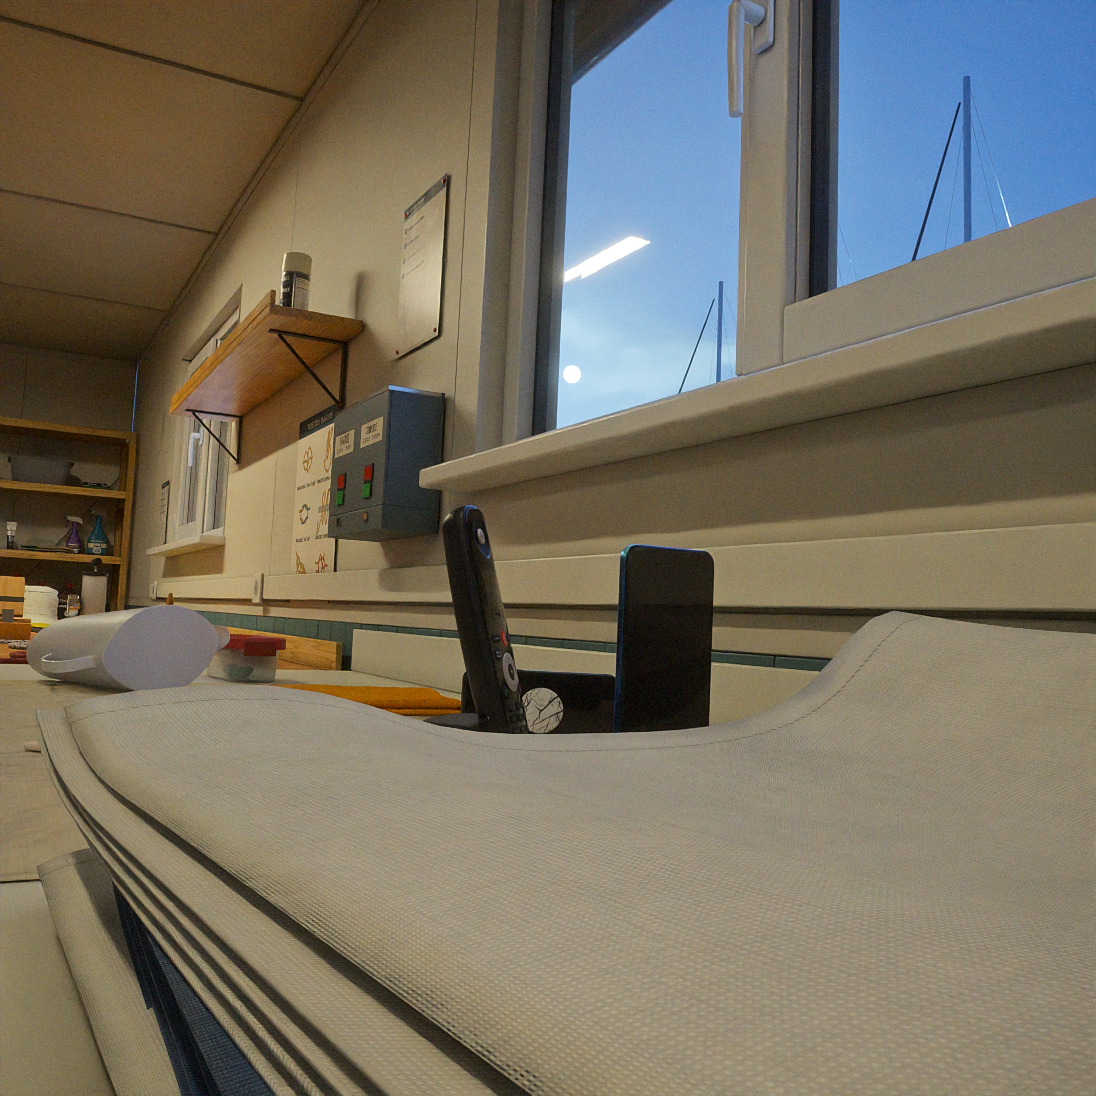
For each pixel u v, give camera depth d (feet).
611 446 3.659
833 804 1.301
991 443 2.483
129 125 9.705
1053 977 0.310
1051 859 1.033
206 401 9.613
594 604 3.934
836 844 1.090
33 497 18.443
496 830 0.554
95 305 15.785
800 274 3.343
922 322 2.778
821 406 2.851
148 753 0.940
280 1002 0.387
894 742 1.536
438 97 6.076
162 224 12.190
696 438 3.428
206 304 12.936
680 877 0.447
